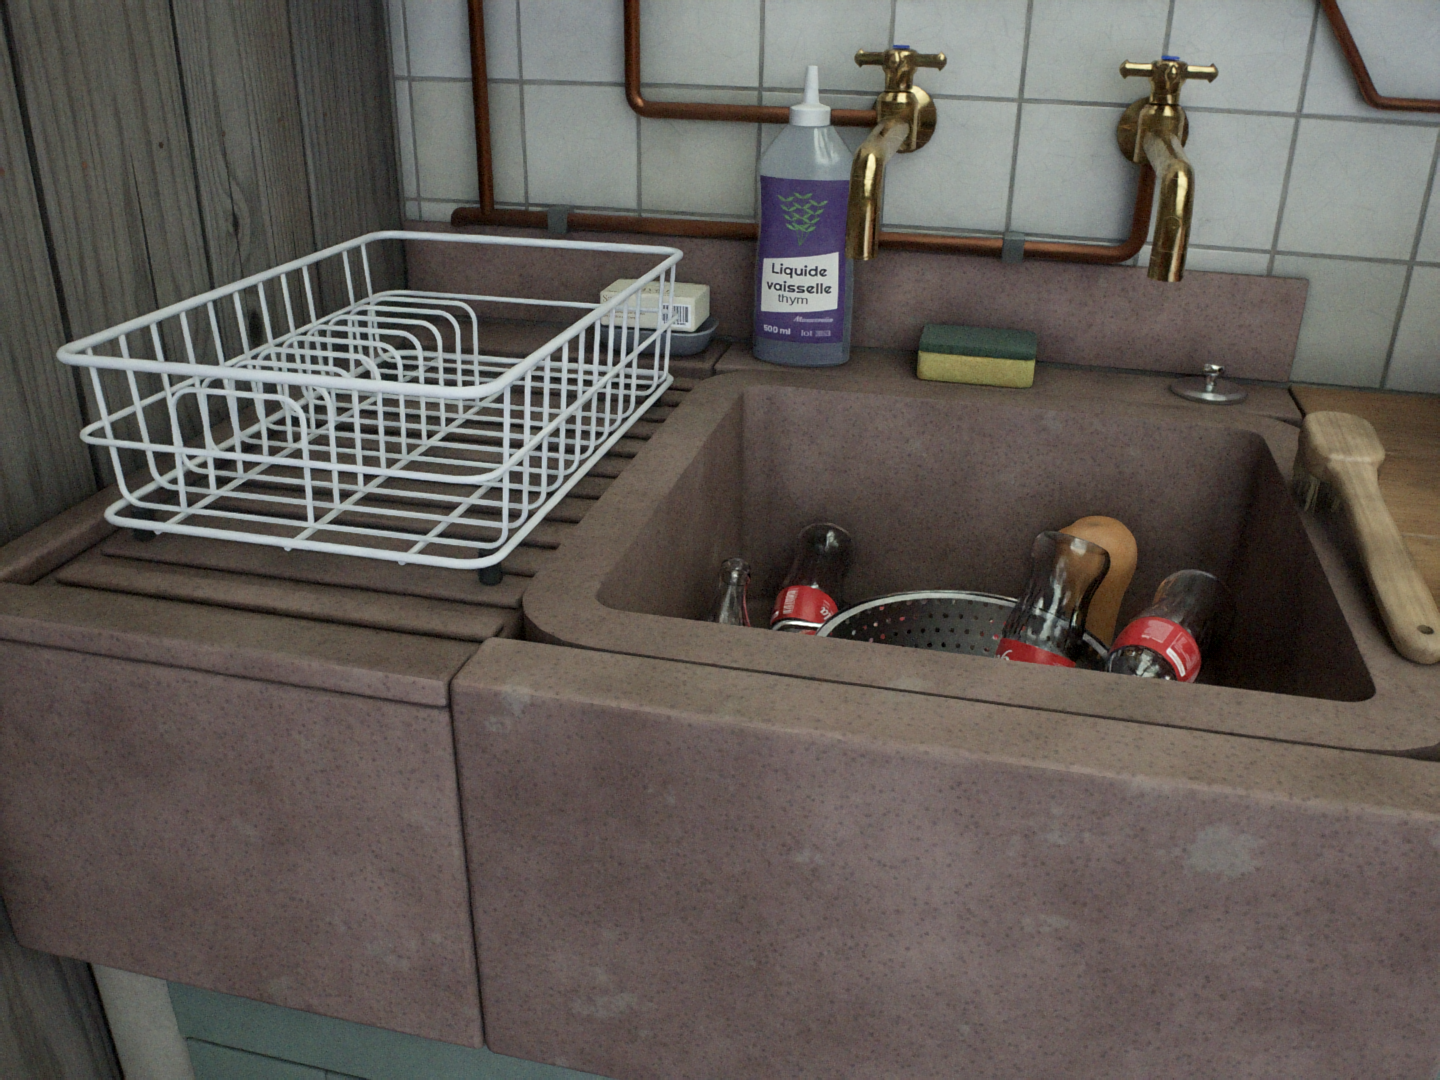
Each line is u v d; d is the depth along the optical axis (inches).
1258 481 36.17
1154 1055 23.13
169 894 27.74
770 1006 24.84
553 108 42.82
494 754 23.74
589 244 39.06
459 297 40.77
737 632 25.11
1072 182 39.92
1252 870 20.96
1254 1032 22.37
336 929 26.89
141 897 28.02
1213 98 37.93
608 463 34.65
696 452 34.27
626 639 24.79
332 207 40.93
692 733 22.45
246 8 35.09
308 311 40.27
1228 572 38.32
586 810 23.79
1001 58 38.88
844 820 22.48
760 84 40.97
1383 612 25.35
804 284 40.21
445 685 23.44
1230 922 21.50
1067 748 21.55
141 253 32.10
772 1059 25.46
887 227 41.98
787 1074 25.55
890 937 23.38
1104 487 38.58
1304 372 40.69
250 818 26.06
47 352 29.32
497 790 24.10
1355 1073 22.25
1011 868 22.08
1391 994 21.36
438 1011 27.24
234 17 34.61
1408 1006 21.38
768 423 40.31
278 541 27.58
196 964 28.56
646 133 42.45
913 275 41.98
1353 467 29.67
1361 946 21.09
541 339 44.09
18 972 30.53
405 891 25.88
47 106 28.28
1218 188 38.97
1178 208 30.49
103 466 31.73
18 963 30.50
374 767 24.61
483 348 43.35
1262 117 37.81
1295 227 38.91
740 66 40.80
